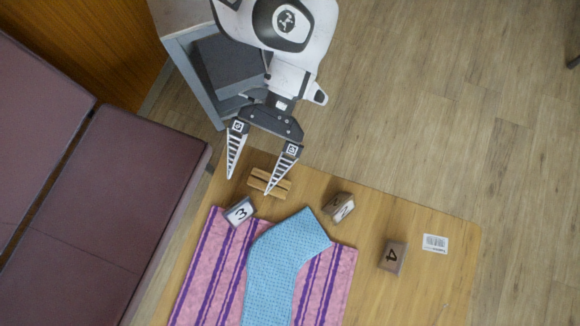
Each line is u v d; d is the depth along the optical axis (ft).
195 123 5.018
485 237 4.541
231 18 1.663
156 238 3.089
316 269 2.120
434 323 2.044
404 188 4.733
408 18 5.527
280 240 2.145
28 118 2.797
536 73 5.235
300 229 2.166
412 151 4.885
